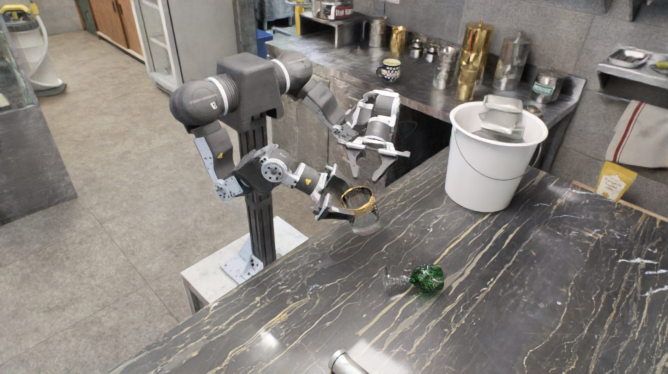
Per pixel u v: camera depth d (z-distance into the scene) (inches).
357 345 34.96
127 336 69.50
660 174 70.18
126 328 70.73
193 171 110.31
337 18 92.74
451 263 43.20
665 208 71.67
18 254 83.69
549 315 38.24
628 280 42.17
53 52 181.89
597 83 71.43
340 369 31.55
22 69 80.96
